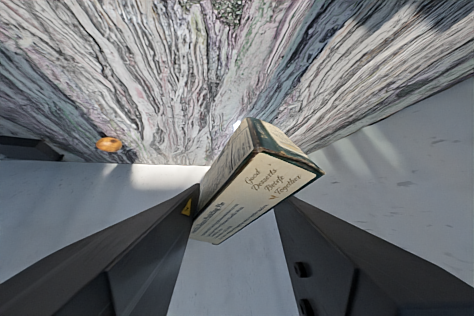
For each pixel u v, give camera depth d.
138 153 0.521
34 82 0.237
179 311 0.416
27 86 0.242
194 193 0.088
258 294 0.497
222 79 0.263
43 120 0.321
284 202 0.077
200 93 0.289
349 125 0.465
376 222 0.435
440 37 0.227
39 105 0.281
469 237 0.295
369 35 0.215
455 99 0.330
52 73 0.226
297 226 0.062
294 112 0.375
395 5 0.184
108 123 0.350
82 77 0.236
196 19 0.179
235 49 0.216
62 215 0.448
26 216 0.420
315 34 0.207
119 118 0.337
